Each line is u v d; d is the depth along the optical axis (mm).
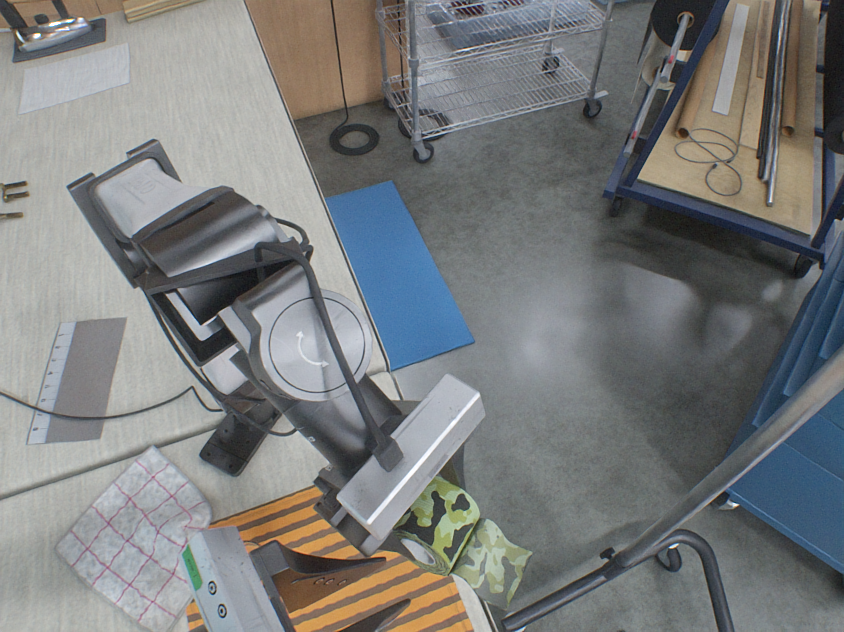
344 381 285
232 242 333
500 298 2057
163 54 1478
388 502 278
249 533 753
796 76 2493
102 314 970
